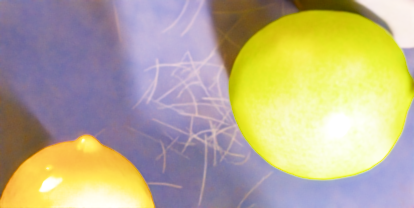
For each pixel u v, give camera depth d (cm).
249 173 31.9
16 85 31.9
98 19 32.8
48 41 32.4
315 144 26.9
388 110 26.4
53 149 25.8
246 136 29.6
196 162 31.8
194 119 32.2
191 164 31.8
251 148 32.1
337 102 25.9
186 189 31.5
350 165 27.6
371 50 26.0
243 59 28.4
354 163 27.5
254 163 32.0
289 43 26.8
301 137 27.0
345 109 26.0
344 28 26.3
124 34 32.7
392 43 26.8
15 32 32.4
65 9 32.8
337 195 31.9
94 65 32.4
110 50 32.5
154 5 33.1
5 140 31.4
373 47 26.1
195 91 32.4
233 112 29.4
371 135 26.6
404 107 27.4
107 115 31.9
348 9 28.6
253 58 27.8
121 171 25.3
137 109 32.1
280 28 27.6
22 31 32.4
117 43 32.6
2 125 31.5
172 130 32.0
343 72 25.8
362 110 26.0
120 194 24.8
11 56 32.2
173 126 32.0
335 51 25.9
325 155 27.2
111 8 33.0
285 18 28.1
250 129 28.6
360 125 26.2
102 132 31.8
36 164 25.3
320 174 28.4
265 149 28.8
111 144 31.7
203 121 32.2
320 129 26.5
